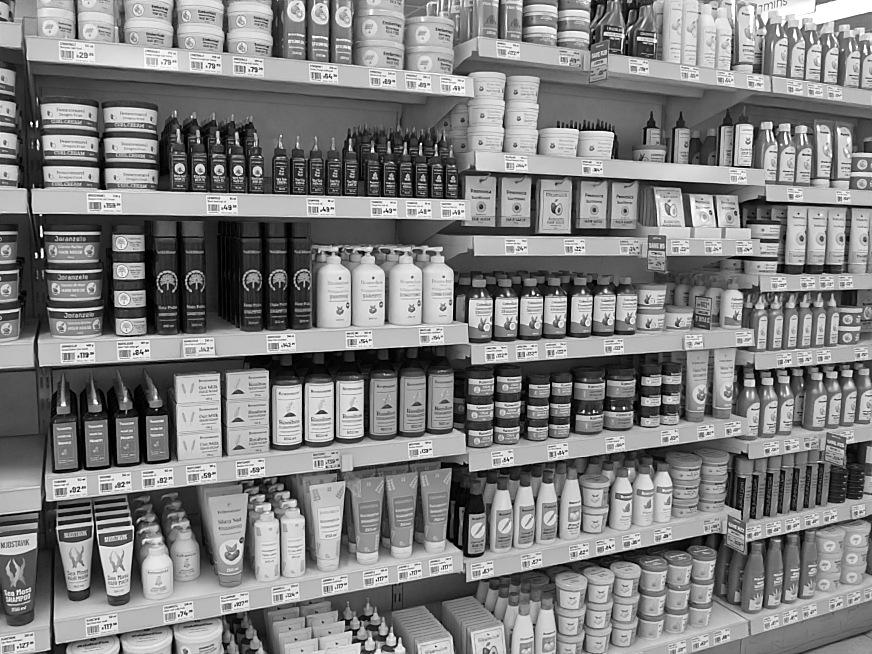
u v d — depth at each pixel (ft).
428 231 6.604
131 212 4.908
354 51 5.644
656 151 7.215
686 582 7.174
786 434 7.744
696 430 7.128
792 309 7.571
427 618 6.596
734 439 7.594
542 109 7.625
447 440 6.068
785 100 8.195
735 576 7.730
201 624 5.485
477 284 6.162
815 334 7.749
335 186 5.523
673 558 7.187
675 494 7.338
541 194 6.483
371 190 5.647
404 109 6.959
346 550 6.253
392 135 5.973
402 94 6.436
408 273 5.845
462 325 6.005
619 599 6.903
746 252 7.104
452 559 6.216
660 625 7.089
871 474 8.455
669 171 6.638
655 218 6.848
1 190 4.609
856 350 7.920
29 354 4.771
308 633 6.118
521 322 6.359
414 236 6.870
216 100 6.359
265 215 5.255
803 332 7.660
